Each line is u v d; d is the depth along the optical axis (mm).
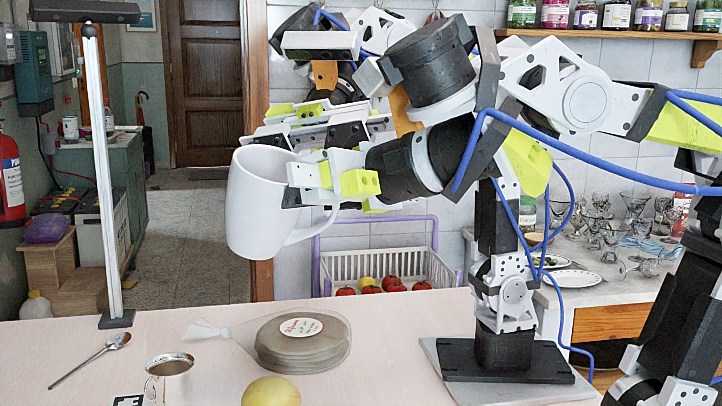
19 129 3129
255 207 601
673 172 2335
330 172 525
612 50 2149
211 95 6521
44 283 2936
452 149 501
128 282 3603
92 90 1057
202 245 4289
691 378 588
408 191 542
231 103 6580
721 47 2113
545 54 472
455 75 474
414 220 2087
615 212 2328
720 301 571
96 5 1029
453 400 948
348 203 639
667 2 2145
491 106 469
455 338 1095
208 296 3470
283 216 614
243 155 639
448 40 465
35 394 944
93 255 3275
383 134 2053
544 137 442
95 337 1121
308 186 518
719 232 572
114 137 3700
